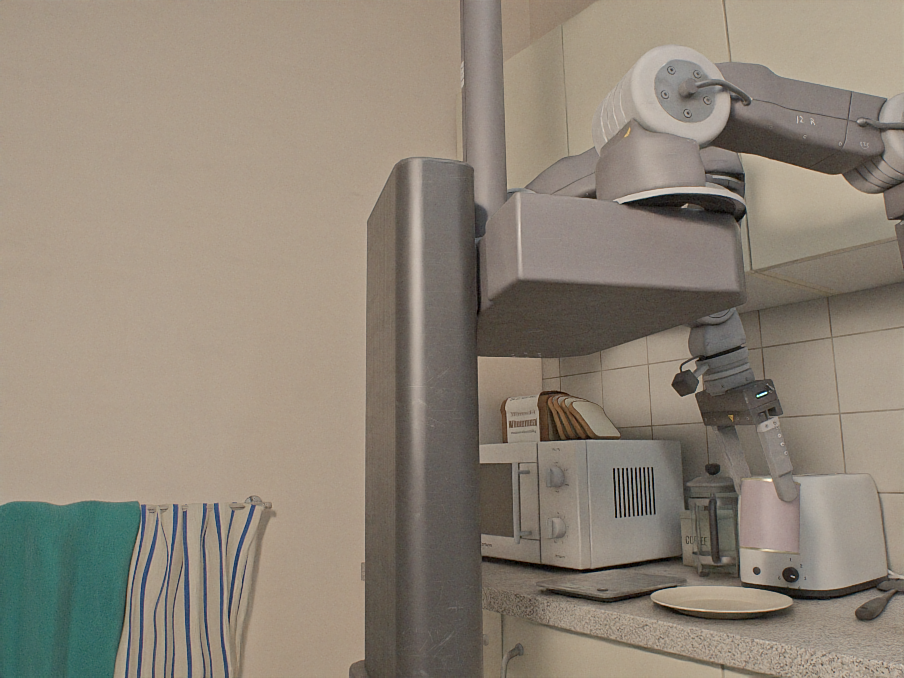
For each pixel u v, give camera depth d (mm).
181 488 1429
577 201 634
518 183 1757
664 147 640
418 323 685
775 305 1519
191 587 1311
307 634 1540
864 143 726
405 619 641
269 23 1710
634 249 641
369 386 836
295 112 1717
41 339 1317
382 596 715
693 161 635
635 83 654
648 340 1784
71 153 1397
